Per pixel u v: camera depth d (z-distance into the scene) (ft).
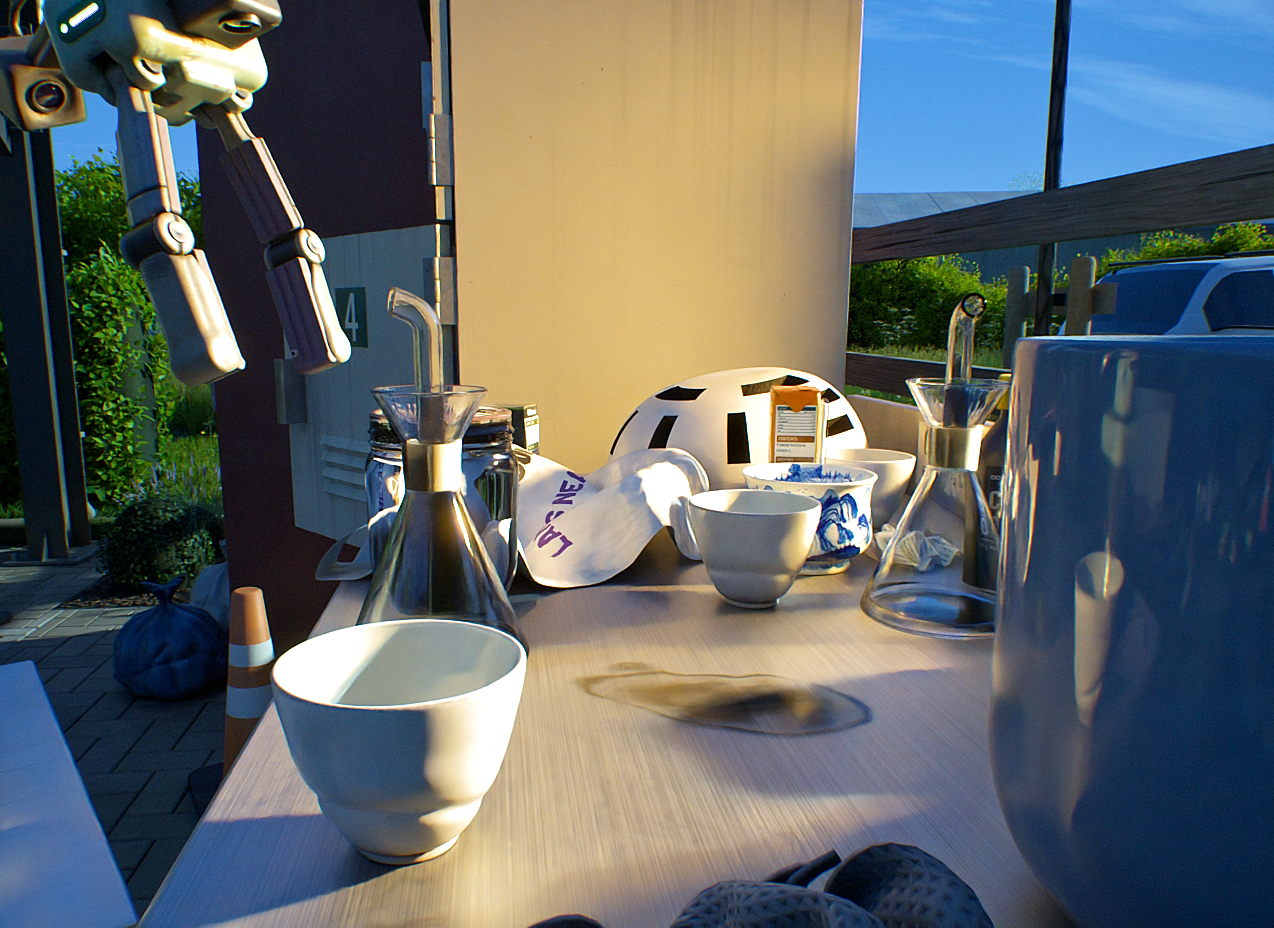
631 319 3.523
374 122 6.671
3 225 12.172
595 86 3.358
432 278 3.413
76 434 13.452
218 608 9.556
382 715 0.825
